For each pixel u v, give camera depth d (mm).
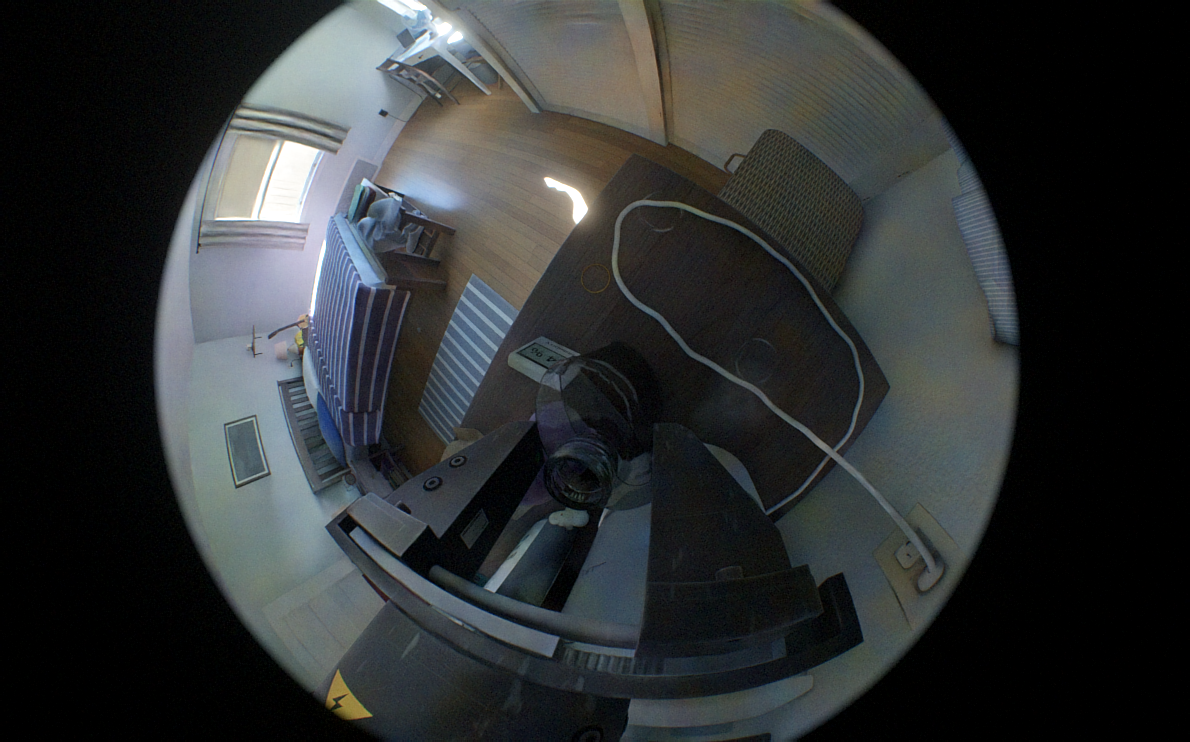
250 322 976
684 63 343
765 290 204
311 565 541
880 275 240
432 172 1339
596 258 254
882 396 158
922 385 101
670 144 870
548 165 1073
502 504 81
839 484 177
